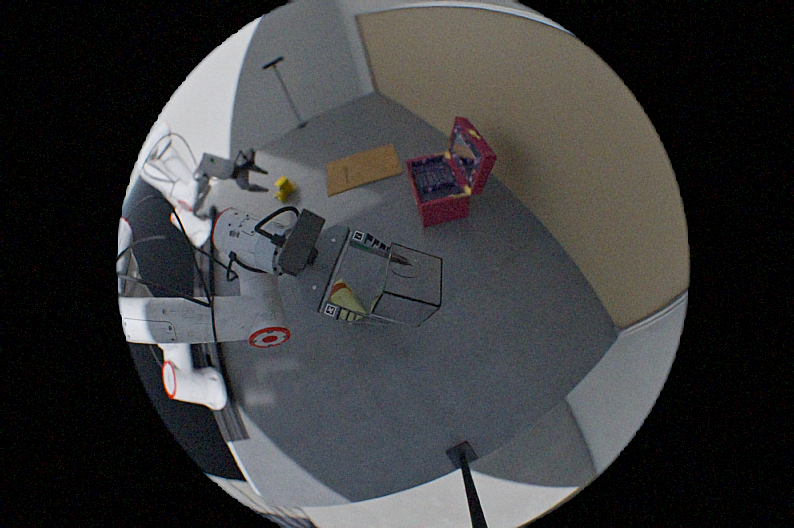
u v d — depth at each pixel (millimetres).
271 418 522
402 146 916
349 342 602
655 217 248
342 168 904
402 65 809
